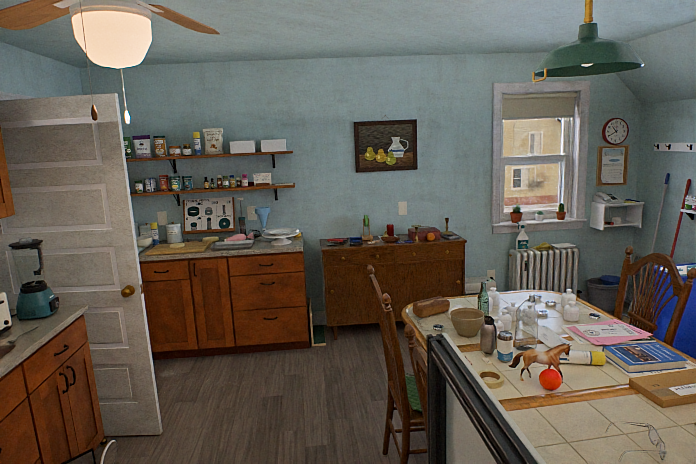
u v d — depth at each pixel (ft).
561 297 8.515
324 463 8.318
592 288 14.736
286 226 14.141
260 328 12.526
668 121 13.394
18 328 7.230
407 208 14.369
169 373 11.950
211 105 13.303
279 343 12.988
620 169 14.717
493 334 6.664
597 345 6.887
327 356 12.536
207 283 12.197
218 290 12.258
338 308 13.261
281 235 12.408
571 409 5.321
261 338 12.580
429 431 1.971
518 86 13.925
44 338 6.869
